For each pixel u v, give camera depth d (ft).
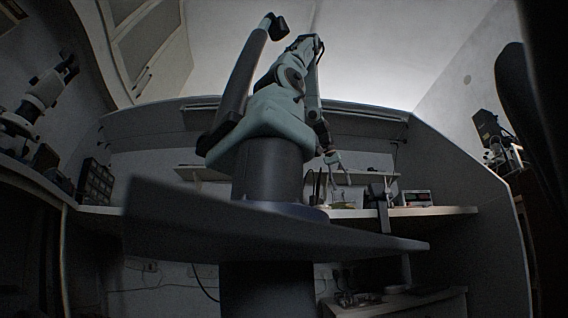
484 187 2.248
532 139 0.606
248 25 4.483
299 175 0.884
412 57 6.496
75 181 1.131
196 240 0.176
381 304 2.147
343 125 3.803
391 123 3.953
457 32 5.360
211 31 4.198
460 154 2.628
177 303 2.380
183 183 3.068
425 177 3.431
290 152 0.853
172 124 2.797
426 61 6.667
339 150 4.279
